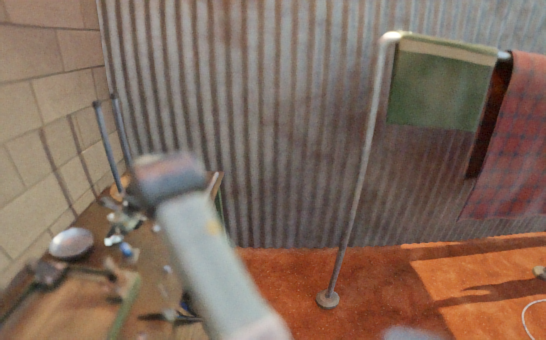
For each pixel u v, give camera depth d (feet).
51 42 2.665
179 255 1.069
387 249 6.127
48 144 2.854
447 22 3.459
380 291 4.970
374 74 2.601
